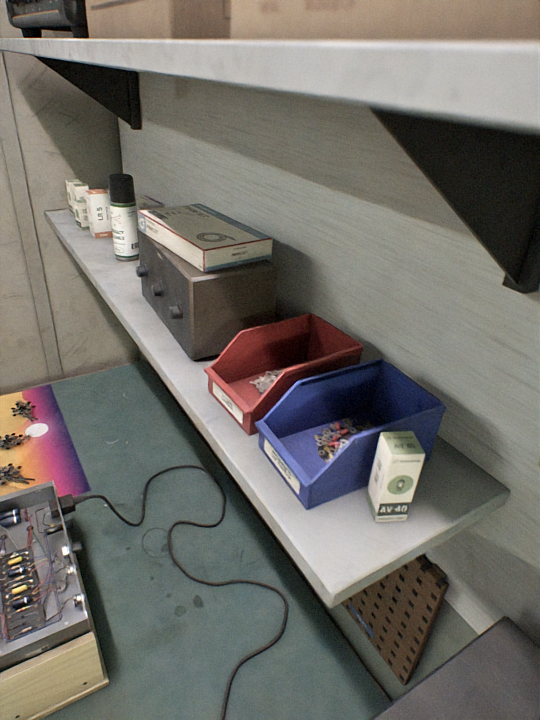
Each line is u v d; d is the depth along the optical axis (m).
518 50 0.140
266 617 0.899
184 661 0.826
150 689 0.787
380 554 0.427
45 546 0.827
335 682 0.811
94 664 0.752
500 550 0.538
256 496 0.482
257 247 0.660
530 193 0.376
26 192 1.286
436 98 0.166
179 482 1.171
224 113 0.835
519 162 0.351
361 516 0.462
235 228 0.695
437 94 0.165
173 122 1.022
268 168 0.758
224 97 0.823
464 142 0.313
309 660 0.839
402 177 0.537
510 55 0.142
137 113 1.166
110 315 1.583
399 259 0.568
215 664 0.825
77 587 0.808
